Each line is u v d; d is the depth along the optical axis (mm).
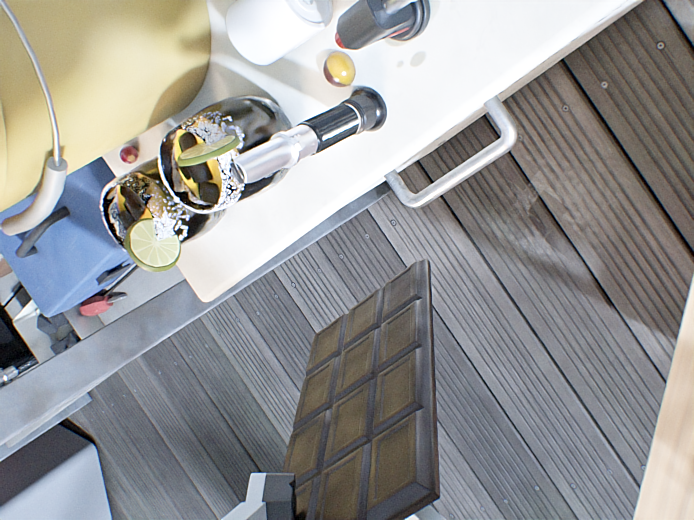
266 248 813
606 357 1259
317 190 742
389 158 681
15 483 2210
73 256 1254
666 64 1035
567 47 907
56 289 1324
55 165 605
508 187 1239
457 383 1459
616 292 1205
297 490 287
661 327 1185
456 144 1262
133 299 1480
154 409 2105
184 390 1985
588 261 1211
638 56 1051
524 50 574
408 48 628
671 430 719
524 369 1359
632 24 1039
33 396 869
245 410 1872
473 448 1501
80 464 2312
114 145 715
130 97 672
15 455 2310
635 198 1130
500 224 1274
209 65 757
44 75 581
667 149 1077
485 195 1268
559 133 1156
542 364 1334
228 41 732
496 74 594
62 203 1212
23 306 1736
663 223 1121
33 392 871
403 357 313
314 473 291
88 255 1228
